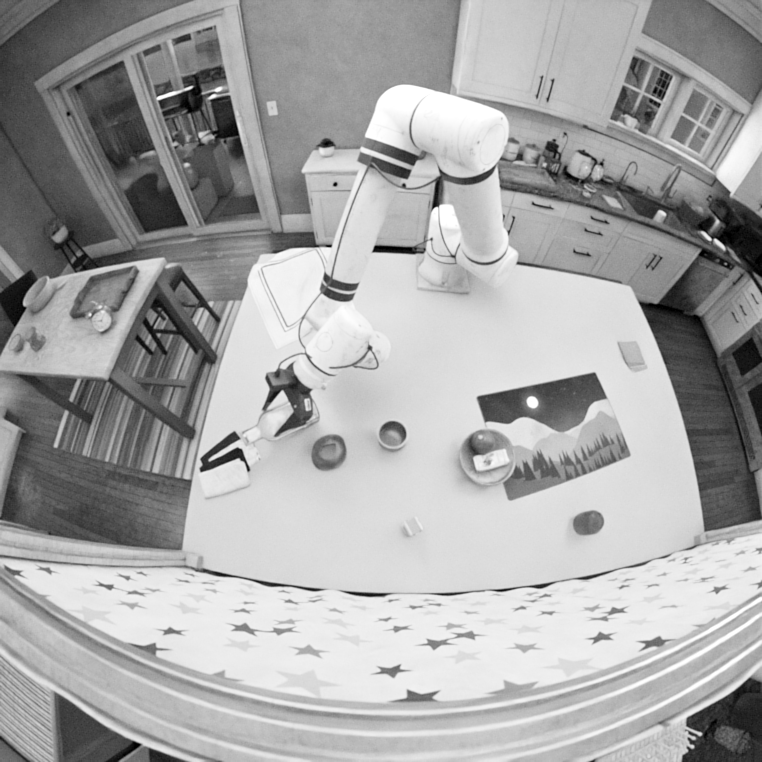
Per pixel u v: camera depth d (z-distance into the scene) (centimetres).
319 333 72.0
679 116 123.4
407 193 201.7
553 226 190.8
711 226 169.2
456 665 27.3
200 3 88.0
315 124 185.3
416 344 114.5
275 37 122.2
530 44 102.6
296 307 121.4
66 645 9.8
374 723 10.9
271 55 133.8
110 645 12.2
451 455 96.2
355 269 76.5
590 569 78.2
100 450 174.4
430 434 99.2
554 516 86.8
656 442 97.3
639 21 67.0
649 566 71.7
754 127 89.8
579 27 84.5
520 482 91.9
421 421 101.2
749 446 172.3
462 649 32.2
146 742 7.9
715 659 9.4
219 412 100.9
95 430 181.0
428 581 79.0
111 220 236.9
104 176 199.0
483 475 91.6
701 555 57.9
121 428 183.1
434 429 100.0
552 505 88.5
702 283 200.3
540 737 9.8
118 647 12.3
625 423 101.1
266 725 9.8
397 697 20.9
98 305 102.0
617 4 63.9
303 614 48.7
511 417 101.9
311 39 126.5
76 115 134.8
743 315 181.6
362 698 20.7
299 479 91.9
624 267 210.3
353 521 86.7
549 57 106.4
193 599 44.4
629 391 107.5
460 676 24.3
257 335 115.5
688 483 88.9
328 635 38.3
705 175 154.0
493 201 67.1
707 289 204.3
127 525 153.9
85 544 40.3
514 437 98.7
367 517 87.4
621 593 48.7
